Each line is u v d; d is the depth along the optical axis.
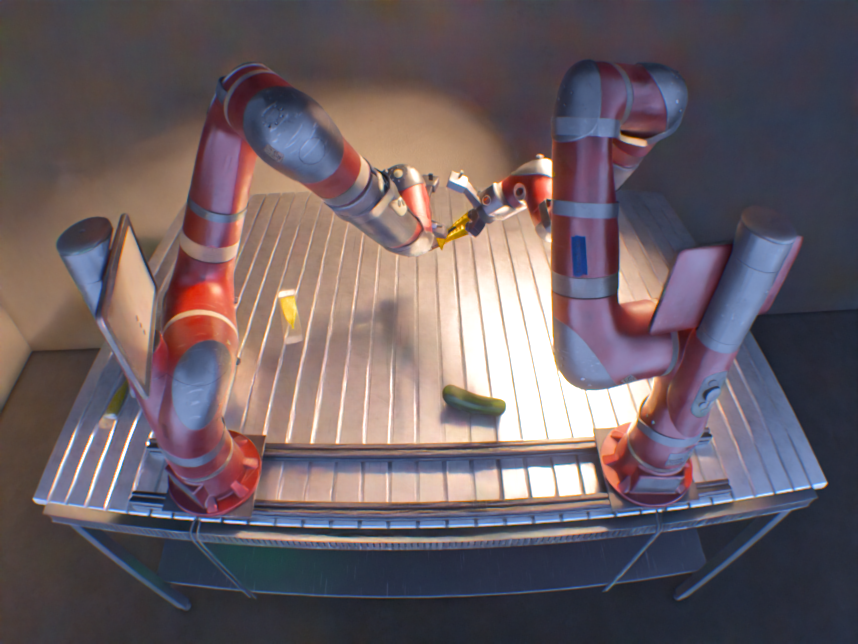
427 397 1.201
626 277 1.519
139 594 1.634
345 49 1.636
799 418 2.195
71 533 1.781
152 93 1.654
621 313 0.774
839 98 1.771
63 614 1.526
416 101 1.795
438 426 1.142
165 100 1.682
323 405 1.183
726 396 1.183
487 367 1.282
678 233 1.701
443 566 1.557
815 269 2.502
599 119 0.644
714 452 1.069
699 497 0.953
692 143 1.954
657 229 1.714
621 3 1.550
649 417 0.886
